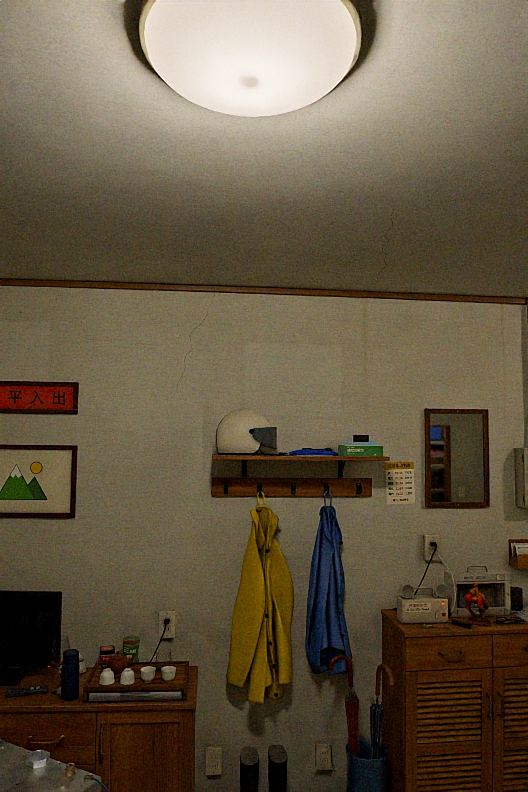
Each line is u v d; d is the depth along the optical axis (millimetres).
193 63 1025
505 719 2451
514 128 1371
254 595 2587
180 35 970
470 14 999
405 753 2399
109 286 2779
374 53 1112
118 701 2277
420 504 2867
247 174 1645
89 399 2749
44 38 1073
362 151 1503
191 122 1372
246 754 2628
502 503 2909
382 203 1834
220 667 2708
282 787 2522
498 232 2067
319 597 2632
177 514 2747
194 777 2615
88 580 2681
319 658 2565
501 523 2900
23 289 2760
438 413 2899
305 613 2768
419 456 2886
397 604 2619
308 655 2688
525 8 979
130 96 1266
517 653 2478
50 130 1408
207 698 2691
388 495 2852
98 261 2471
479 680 2462
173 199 1823
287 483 2793
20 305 2752
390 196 1780
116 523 2715
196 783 2654
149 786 2256
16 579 2650
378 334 2916
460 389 2935
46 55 1123
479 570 2758
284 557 2780
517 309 3002
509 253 2295
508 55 1106
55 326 2761
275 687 2563
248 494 2770
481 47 1086
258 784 2681
